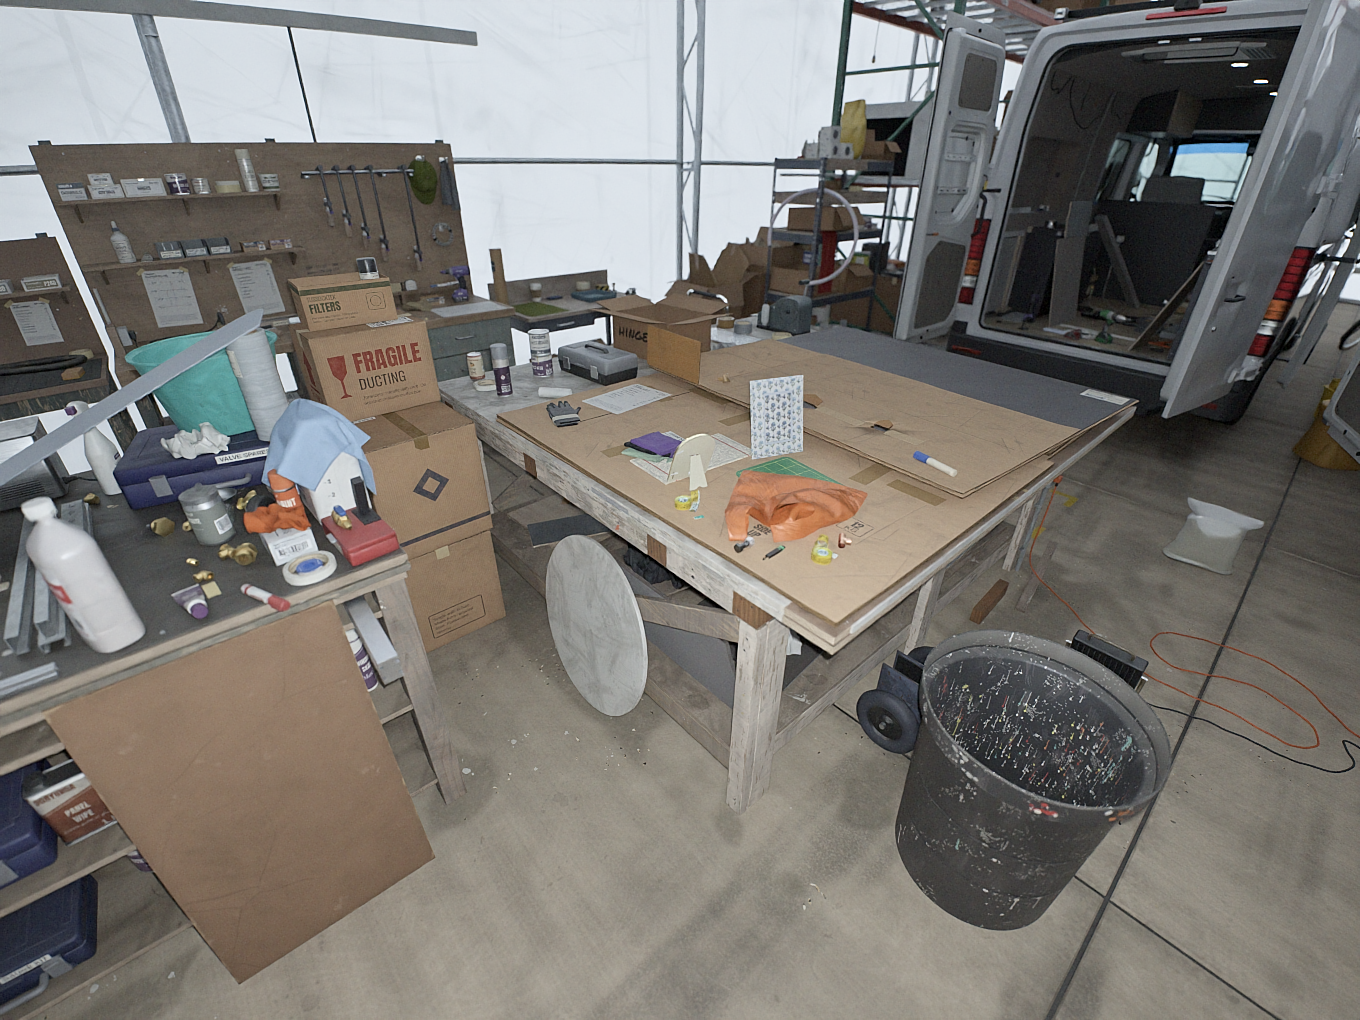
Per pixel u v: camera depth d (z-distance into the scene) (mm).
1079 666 1516
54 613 1128
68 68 2816
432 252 3978
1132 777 1321
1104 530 3196
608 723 2073
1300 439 4087
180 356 1442
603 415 2169
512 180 4507
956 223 4035
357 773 1431
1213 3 3106
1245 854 1646
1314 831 1698
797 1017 1336
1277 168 2561
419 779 1728
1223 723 2057
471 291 4254
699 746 1992
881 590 1278
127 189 2799
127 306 3057
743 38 5345
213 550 1367
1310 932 1459
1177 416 4730
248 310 3423
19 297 2772
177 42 3040
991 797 1260
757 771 1727
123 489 1493
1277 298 3317
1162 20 3284
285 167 3279
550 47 4303
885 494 1657
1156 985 1374
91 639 1046
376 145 3526
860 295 5336
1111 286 5824
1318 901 1525
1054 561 2939
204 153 3027
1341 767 1887
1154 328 4189
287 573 1260
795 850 1682
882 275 6258
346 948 1448
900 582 1342
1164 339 4430
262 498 1428
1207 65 4029
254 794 1282
